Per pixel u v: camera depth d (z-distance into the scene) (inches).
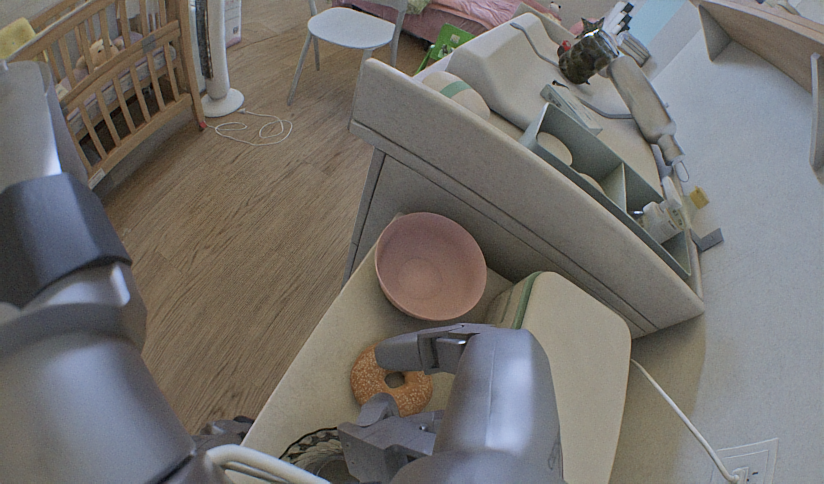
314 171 52.36
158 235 37.06
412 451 3.75
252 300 39.36
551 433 2.99
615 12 68.98
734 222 13.06
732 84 15.58
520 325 11.24
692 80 22.52
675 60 27.64
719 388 9.72
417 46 87.97
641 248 11.75
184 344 33.03
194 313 35.28
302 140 54.50
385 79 10.97
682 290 12.06
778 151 9.99
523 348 4.22
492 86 16.61
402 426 4.52
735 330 10.38
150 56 25.45
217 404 31.71
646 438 12.15
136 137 32.18
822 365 4.32
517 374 3.63
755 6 6.12
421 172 14.28
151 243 36.11
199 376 32.22
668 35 31.98
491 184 13.03
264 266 42.06
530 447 2.69
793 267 7.79
